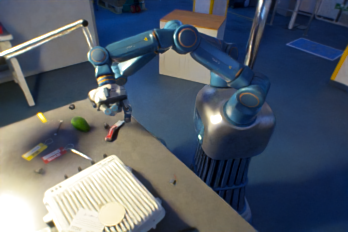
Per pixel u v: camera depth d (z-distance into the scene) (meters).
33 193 0.927
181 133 2.495
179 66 3.325
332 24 6.079
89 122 1.277
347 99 3.207
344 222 1.798
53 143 1.142
